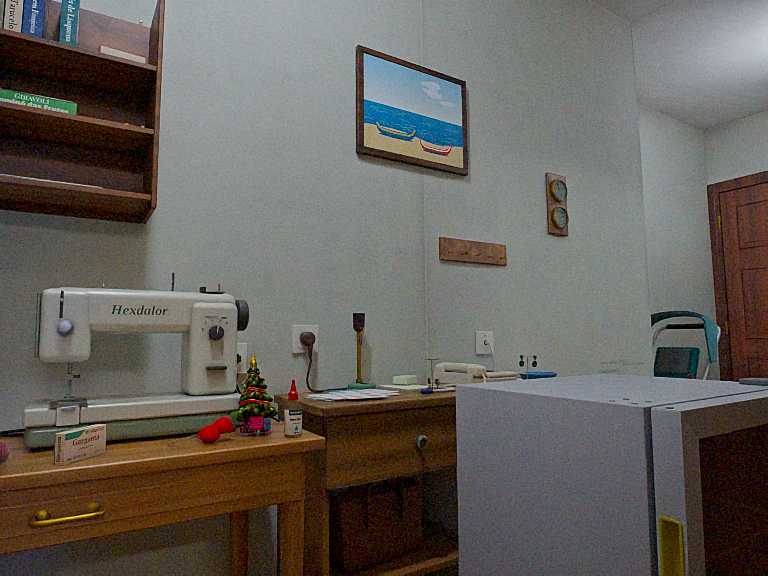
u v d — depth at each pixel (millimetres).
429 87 1767
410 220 1695
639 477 672
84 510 755
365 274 1583
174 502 823
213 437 917
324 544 1100
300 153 1498
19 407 1085
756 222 3581
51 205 1132
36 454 834
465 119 1843
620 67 2468
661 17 2506
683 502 621
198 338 1032
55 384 1124
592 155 2278
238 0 1434
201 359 1031
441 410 1280
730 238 3730
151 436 950
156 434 950
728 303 3723
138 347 1222
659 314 3005
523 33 2094
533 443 833
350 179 1583
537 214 2041
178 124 1316
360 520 1239
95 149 1196
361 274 1576
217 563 1275
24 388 1093
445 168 1772
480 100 1923
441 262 1752
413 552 1324
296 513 953
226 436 986
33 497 726
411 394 1336
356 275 1566
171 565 1218
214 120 1368
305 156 1506
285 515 952
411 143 1704
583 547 742
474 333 1805
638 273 2395
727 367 3699
